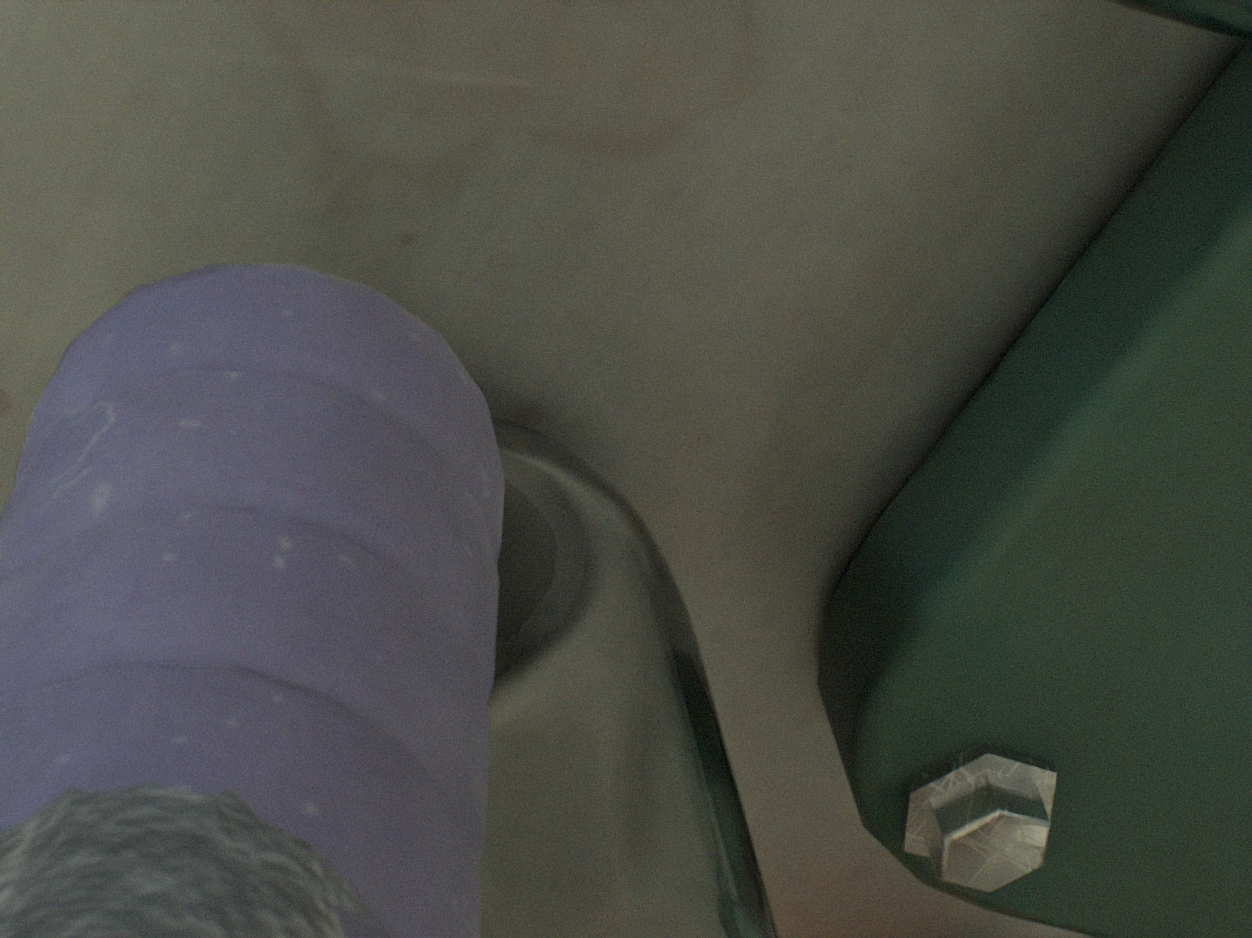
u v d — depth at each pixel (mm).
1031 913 367
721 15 291
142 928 55
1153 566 326
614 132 299
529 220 304
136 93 285
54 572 67
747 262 314
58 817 59
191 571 66
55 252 296
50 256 296
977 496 323
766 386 326
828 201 310
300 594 66
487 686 73
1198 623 334
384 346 76
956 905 398
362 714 65
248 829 59
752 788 374
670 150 301
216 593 65
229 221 297
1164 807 356
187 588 65
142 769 60
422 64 289
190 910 56
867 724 337
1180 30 303
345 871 60
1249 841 364
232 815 59
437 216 302
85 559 67
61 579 67
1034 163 311
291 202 297
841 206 311
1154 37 303
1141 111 309
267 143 292
